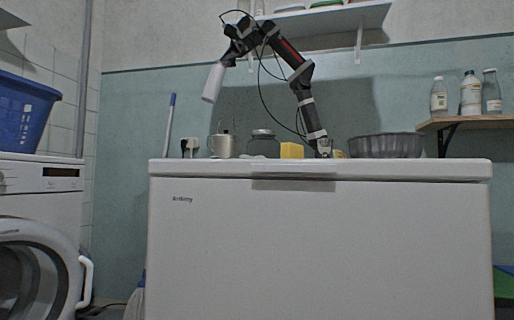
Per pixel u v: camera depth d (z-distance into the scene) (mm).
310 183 719
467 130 1202
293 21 1287
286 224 727
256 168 721
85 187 1625
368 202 680
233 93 1499
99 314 1411
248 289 740
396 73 1294
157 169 835
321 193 710
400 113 1276
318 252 701
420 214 649
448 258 627
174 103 1567
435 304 627
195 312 773
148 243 831
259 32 1018
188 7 1616
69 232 908
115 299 1585
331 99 1362
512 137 1158
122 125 1670
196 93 1557
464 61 1225
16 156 741
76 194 935
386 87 1301
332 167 672
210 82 931
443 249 631
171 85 1603
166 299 799
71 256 777
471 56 1220
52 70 1414
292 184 731
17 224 663
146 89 1646
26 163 766
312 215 712
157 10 1670
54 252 745
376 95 1309
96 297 1608
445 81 1239
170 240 810
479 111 1067
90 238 1663
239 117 1479
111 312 1435
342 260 685
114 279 1600
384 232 665
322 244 700
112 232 1629
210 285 768
